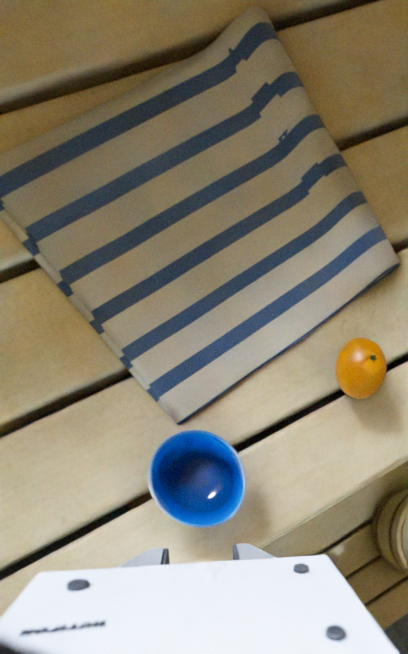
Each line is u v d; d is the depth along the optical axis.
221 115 0.305
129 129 0.288
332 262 0.344
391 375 0.380
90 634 0.094
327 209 0.333
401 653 1.612
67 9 0.273
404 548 0.898
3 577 1.158
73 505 0.313
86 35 0.278
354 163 0.344
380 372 0.326
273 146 0.319
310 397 0.359
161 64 0.303
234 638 0.097
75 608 0.103
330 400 1.388
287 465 0.360
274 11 0.312
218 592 0.117
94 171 0.285
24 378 0.292
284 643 0.097
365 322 0.365
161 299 0.309
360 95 0.339
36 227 0.279
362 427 0.378
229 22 0.303
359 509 0.867
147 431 0.322
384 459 0.389
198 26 0.297
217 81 0.301
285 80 0.305
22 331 0.288
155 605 0.108
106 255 0.294
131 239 0.298
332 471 0.374
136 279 0.302
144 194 0.297
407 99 0.351
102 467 0.315
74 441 0.307
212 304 0.321
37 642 0.089
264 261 0.328
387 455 0.389
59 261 0.285
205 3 0.297
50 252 0.283
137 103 0.287
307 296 0.343
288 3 0.314
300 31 0.318
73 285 0.290
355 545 0.875
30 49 0.270
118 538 0.325
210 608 0.109
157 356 0.312
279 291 0.335
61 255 0.285
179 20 0.293
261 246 0.326
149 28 0.288
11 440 0.295
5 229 0.278
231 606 0.110
